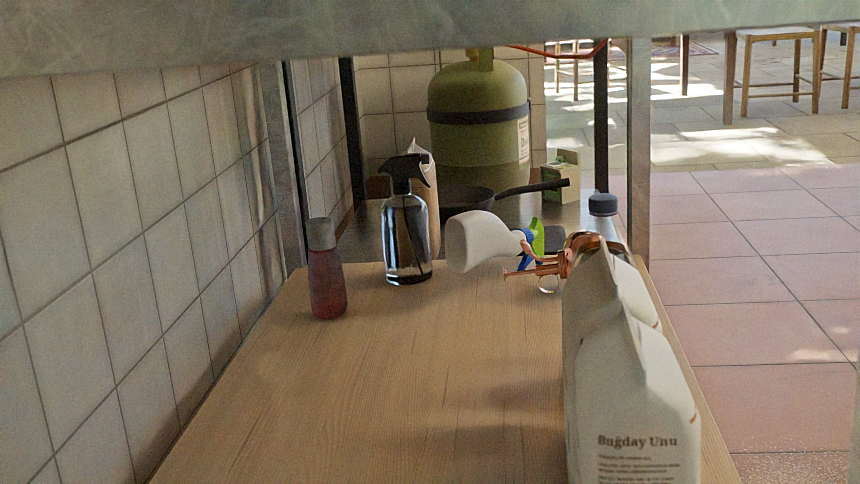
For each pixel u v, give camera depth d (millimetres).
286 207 1617
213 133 1414
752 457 1322
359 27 469
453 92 2407
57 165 929
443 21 464
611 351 702
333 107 2367
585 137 3685
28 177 873
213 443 1052
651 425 631
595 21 457
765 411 1448
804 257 2125
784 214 2465
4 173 832
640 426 632
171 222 1228
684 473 643
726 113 3702
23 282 856
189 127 1311
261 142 1680
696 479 651
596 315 793
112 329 1037
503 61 2495
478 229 1388
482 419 1060
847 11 446
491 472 949
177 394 1223
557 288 1435
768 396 1494
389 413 1091
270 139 1577
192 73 1333
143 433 1109
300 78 2012
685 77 4463
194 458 1022
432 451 998
